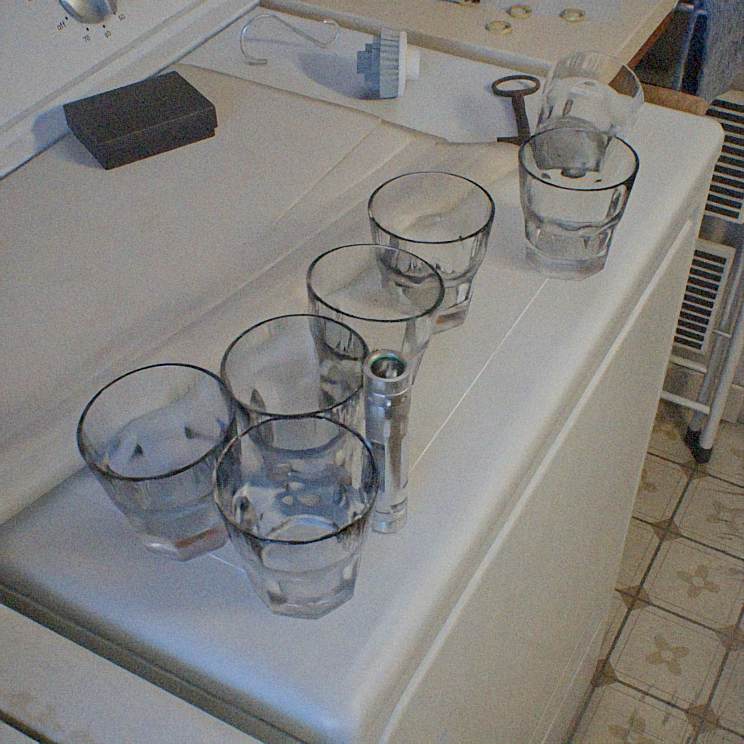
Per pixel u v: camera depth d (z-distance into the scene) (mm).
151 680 633
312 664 578
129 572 622
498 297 801
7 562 637
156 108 919
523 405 720
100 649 642
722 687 1598
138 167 904
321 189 885
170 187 884
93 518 651
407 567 624
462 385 733
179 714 557
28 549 635
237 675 579
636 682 1605
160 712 558
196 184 887
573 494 917
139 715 557
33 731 556
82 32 992
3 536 642
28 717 556
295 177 893
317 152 919
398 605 605
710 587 1727
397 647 591
